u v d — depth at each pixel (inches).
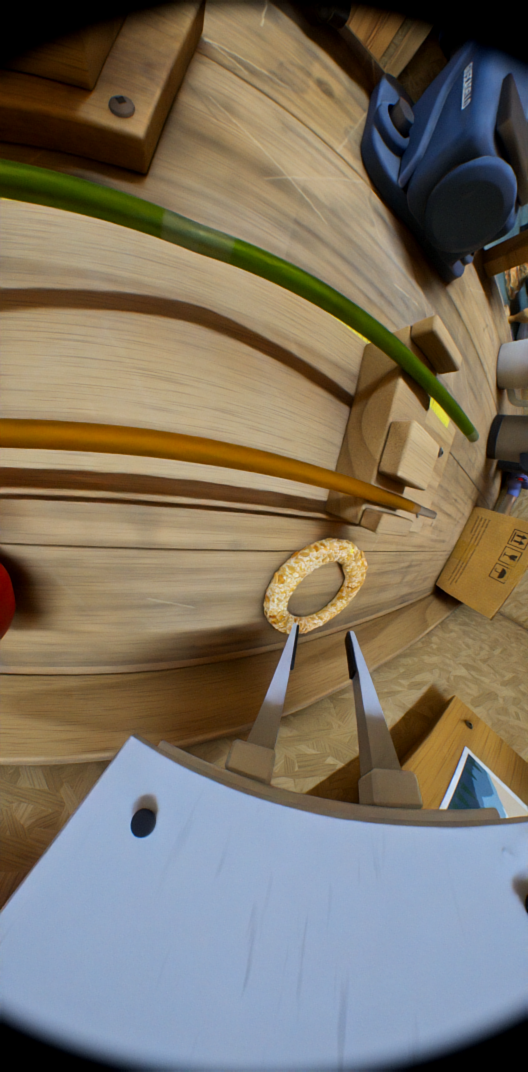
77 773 2.79
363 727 2.40
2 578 2.40
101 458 2.75
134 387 2.48
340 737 5.32
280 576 5.72
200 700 5.43
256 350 2.87
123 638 4.99
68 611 3.97
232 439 3.51
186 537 4.49
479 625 13.24
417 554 10.34
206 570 5.11
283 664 3.69
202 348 2.57
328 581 7.46
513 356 5.46
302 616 7.86
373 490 3.33
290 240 2.16
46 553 3.26
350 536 6.78
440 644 10.59
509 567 9.72
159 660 5.94
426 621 11.89
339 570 7.44
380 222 2.14
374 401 3.43
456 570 13.46
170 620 5.37
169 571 4.70
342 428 4.26
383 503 3.73
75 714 3.72
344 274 2.79
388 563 9.03
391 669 8.52
